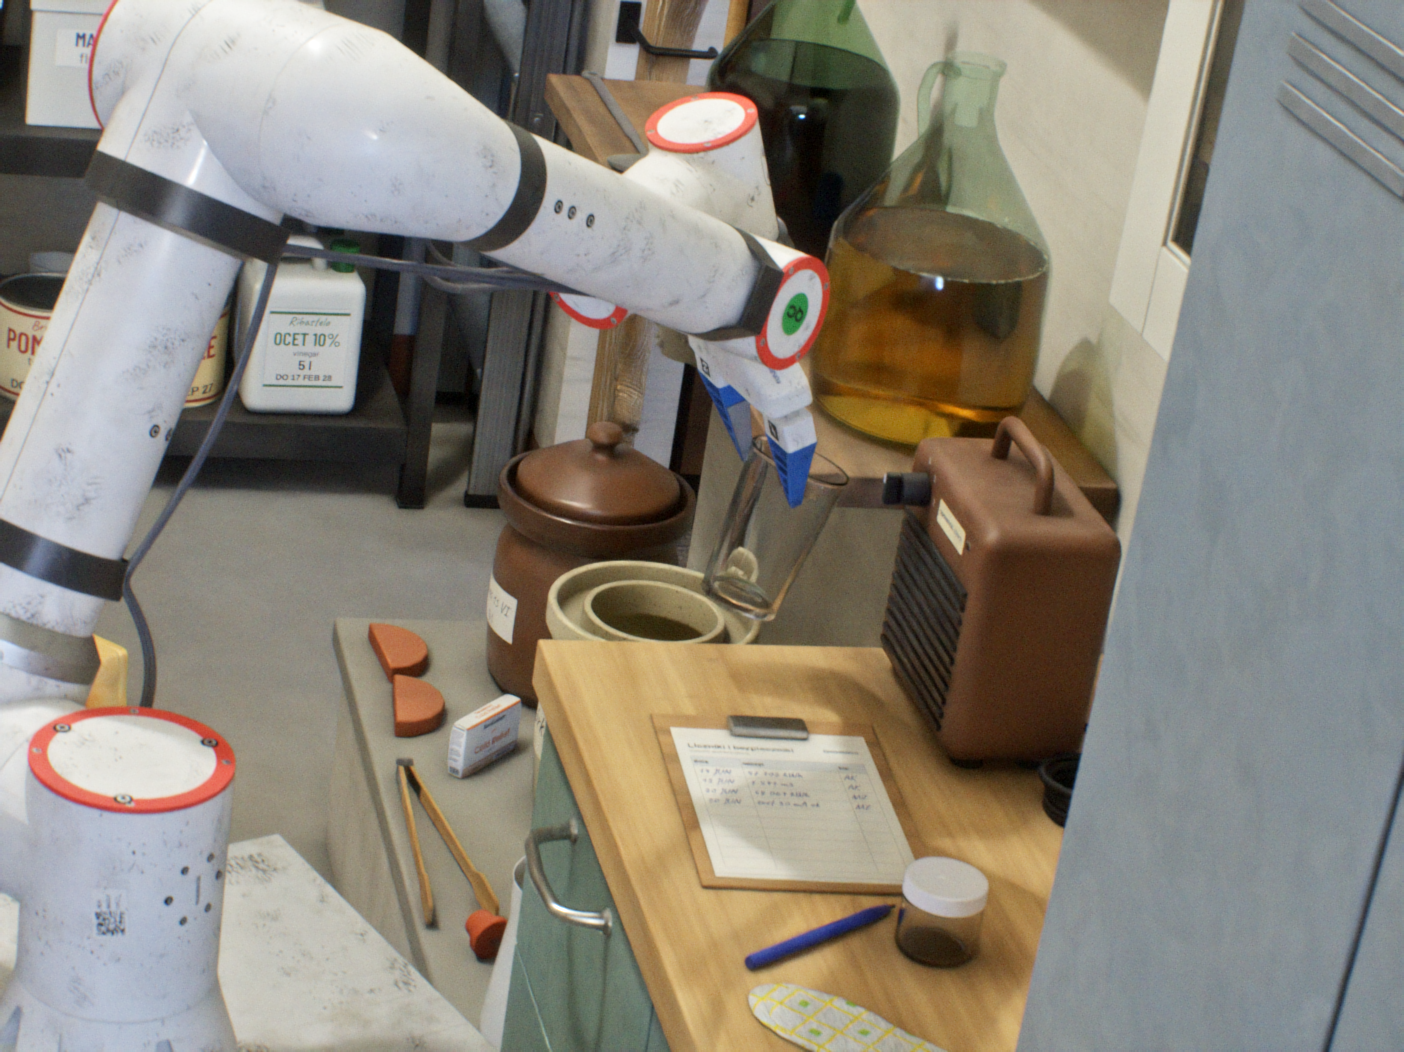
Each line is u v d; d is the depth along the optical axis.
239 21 1.724
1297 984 1.187
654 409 4.553
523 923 2.459
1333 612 1.171
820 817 2.173
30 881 1.693
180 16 1.740
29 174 4.265
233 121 1.707
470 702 3.439
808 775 2.228
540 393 4.644
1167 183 2.155
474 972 2.935
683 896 2.054
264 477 4.643
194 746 1.722
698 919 2.030
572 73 4.422
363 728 3.355
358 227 1.724
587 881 2.252
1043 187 2.682
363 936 1.958
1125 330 2.496
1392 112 1.134
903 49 3.061
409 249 4.923
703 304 1.956
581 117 3.210
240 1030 1.842
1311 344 1.198
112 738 1.716
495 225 1.747
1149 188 2.185
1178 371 1.319
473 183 1.713
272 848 2.040
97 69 1.763
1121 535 2.489
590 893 2.241
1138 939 1.337
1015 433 2.273
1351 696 1.154
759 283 1.983
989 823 2.209
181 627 4.153
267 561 4.379
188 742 1.725
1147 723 1.337
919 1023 1.953
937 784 2.252
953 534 2.250
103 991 1.696
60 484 1.745
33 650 1.743
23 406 1.761
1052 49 2.672
